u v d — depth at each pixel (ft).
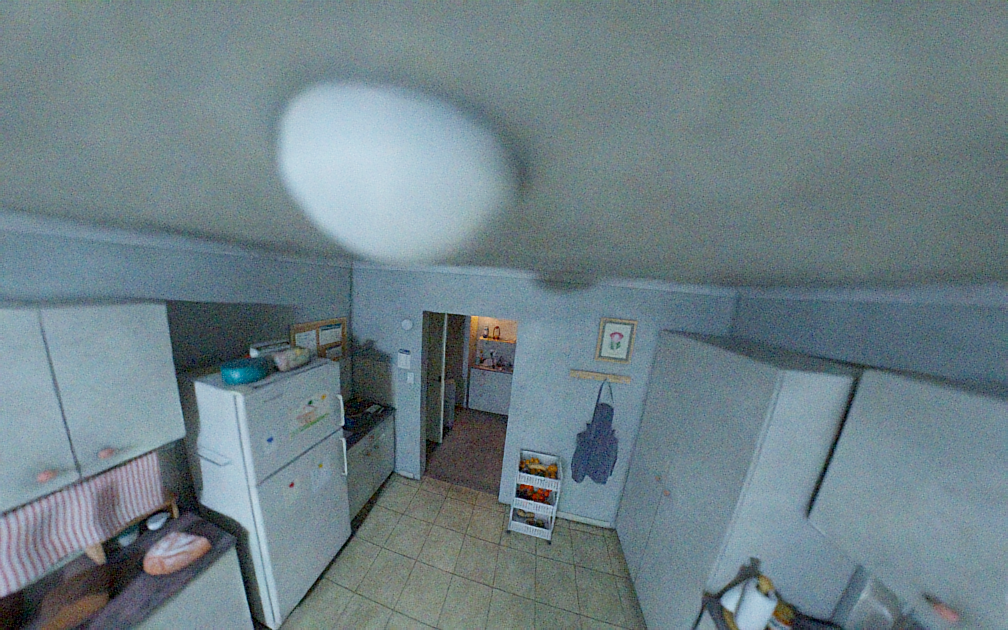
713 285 5.399
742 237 1.599
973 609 1.576
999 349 2.044
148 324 2.929
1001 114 0.453
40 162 1.072
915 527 1.919
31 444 2.140
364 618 4.509
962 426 1.757
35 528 2.224
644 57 0.461
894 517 2.054
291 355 4.365
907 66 0.395
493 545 6.319
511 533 6.709
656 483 5.124
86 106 0.668
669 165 0.854
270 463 3.742
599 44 0.447
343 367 8.045
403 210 0.764
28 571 2.176
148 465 3.072
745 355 3.451
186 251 3.847
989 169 0.617
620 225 1.693
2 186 1.464
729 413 3.462
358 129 0.608
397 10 0.409
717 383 3.795
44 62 0.510
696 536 3.696
